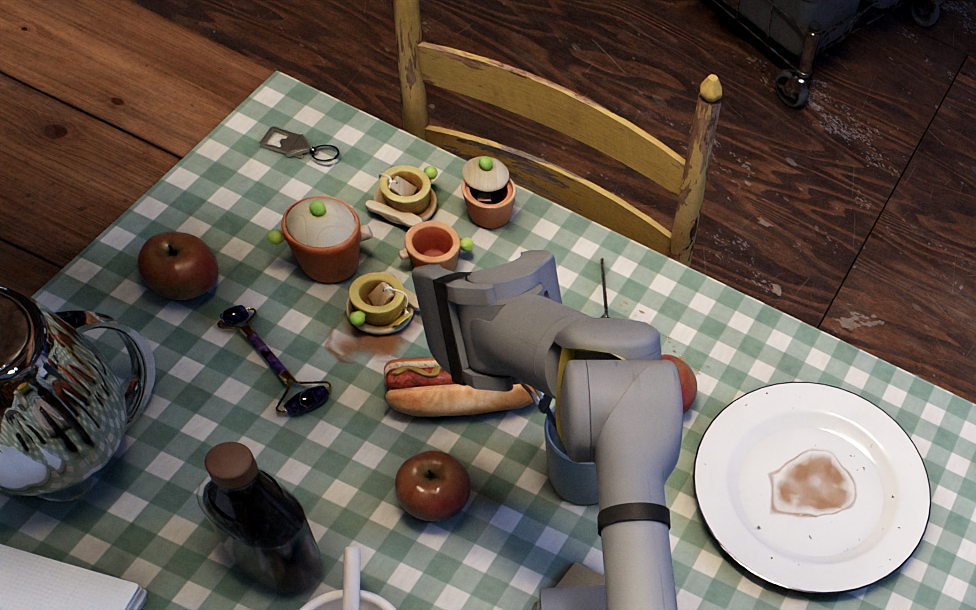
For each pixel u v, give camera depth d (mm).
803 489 1246
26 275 1143
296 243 1157
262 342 1158
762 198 2427
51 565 996
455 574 1110
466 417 1190
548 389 798
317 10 2361
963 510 1291
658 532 675
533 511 1160
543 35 2487
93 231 1184
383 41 2367
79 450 954
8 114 1222
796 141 2529
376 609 1042
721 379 1291
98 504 1056
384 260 1253
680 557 1177
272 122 1300
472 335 853
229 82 1312
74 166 1213
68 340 922
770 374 1311
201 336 1158
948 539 1268
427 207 1287
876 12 2797
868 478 1274
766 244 2372
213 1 2305
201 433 1112
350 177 1292
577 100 1300
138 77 1284
